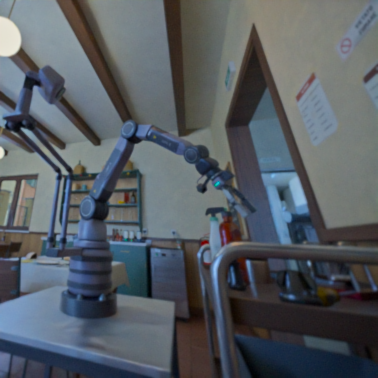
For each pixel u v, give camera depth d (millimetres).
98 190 854
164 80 3010
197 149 638
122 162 862
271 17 1247
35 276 1393
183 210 3681
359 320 311
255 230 2146
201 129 4125
